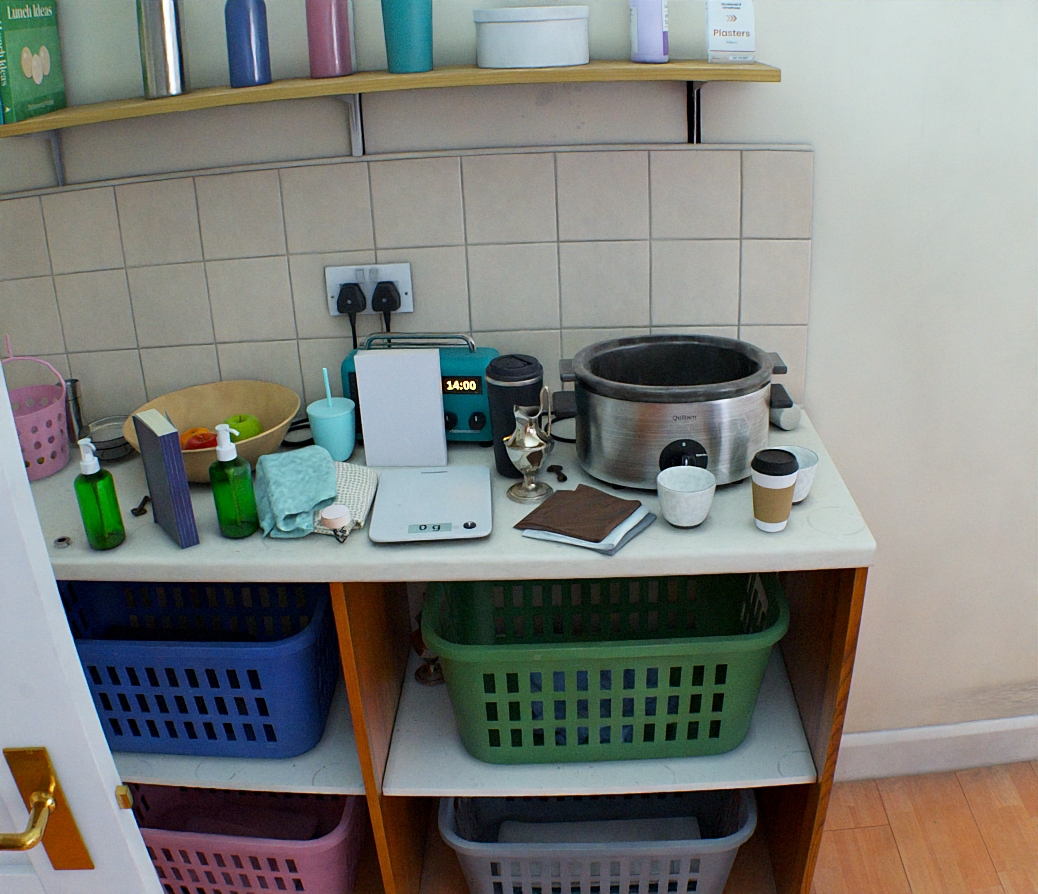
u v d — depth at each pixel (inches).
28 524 28.01
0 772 30.78
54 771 30.91
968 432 71.65
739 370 63.08
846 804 82.72
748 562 53.99
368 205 65.84
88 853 32.59
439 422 63.47
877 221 65.43
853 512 56.74
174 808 85.13
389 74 57.11
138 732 68.92
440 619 79.53
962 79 60.95
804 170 63.94
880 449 72.45
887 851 77.01
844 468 73.17
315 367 70.71
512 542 55.59
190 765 66.02
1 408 26.63
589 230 66.19
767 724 68.04
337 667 74.43
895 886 73.37
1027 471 72.84
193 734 68.86
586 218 65.86
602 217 65.80
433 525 56.17
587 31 57.20
